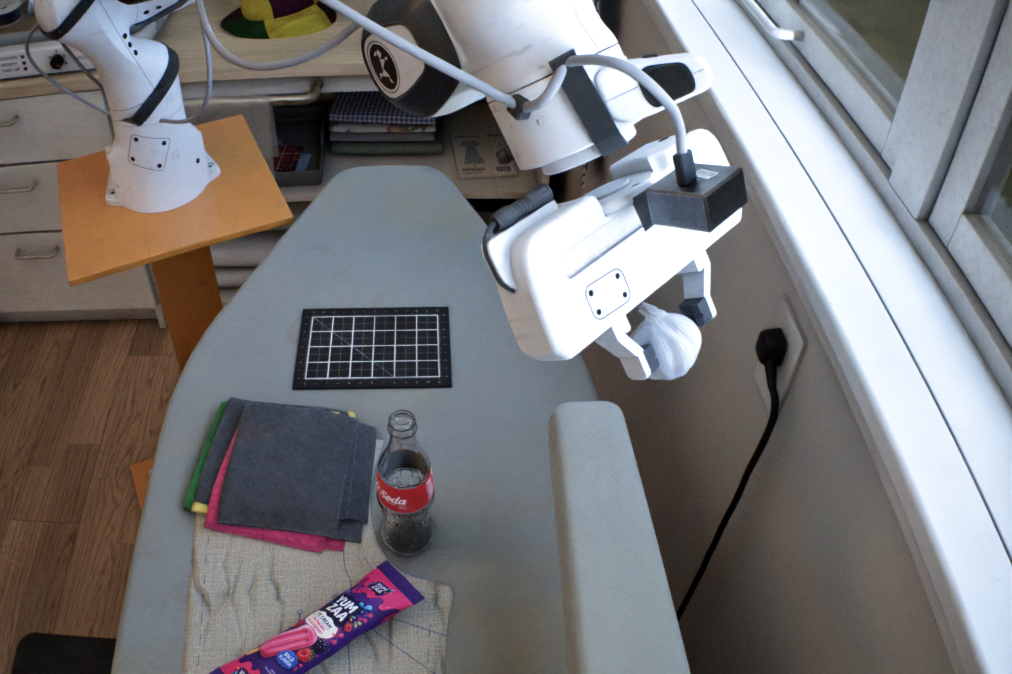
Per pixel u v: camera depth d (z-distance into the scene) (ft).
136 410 6.710
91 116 5.791
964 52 1.889
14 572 5.488
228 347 3.185
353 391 3.057
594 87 1.478
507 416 3.008
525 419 3.002
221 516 2.551
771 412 2.623
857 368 1.858
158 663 2.237
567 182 6.859
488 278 3.549
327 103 7.759
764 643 2.793
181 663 2.246
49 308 7.054
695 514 3.634
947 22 1.947
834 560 2.295
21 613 5.256
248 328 3.266
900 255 2.181
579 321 1.570
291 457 2.681
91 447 6.394
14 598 5.334
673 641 1.822
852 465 2.208
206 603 2.396
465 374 3.146
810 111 2.759
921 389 1.809
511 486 2.788
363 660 2.306
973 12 1.824
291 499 2.583
